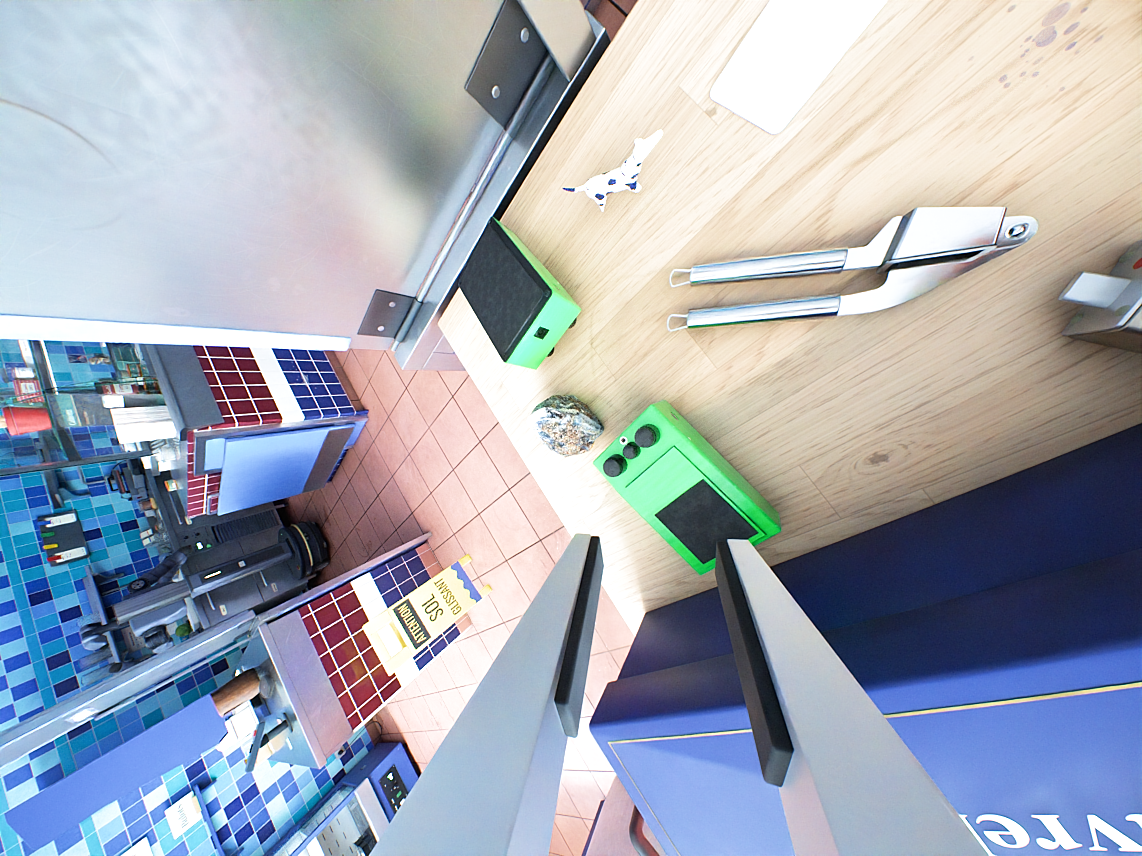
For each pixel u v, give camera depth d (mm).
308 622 1450
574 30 222
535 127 273
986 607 115
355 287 327
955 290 166
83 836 1951
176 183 191
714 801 163
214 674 2723
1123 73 128
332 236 273
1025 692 96
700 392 243
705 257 225
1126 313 124
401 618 1515
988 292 160
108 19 135
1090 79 132
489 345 346
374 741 3185
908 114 163
